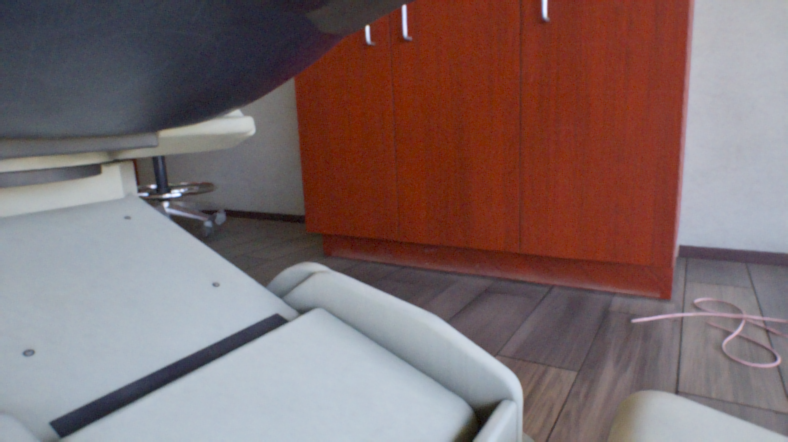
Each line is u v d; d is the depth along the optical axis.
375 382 0.523
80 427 0.408
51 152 0.509
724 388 0.784
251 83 0.520
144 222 0.724
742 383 0.795
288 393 0.475
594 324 1.051
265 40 0.446
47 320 0.502
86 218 0.687
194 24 0.376
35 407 0.413
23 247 0.591
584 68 1.090
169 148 0.686
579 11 1.072
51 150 0.509
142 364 0.490
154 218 0.743
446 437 0.485
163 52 0.389
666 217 1.064
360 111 1.419
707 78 1.380
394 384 0.529
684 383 0.805
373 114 1.398
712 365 0.857
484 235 1.295
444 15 1.232
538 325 1.060
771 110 1.318
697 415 0.429
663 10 0.991
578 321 1.070
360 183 1.469
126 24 0.342
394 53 1.325
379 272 1.488
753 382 0.796
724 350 0.900
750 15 1.301
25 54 0.329
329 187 1.533
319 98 1.485
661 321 1.049
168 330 0.543
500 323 1.079
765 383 0.791
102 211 0.716
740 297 1.160
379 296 0.591
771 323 1.011
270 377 0.487
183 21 0.367
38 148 0.498
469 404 0.549
